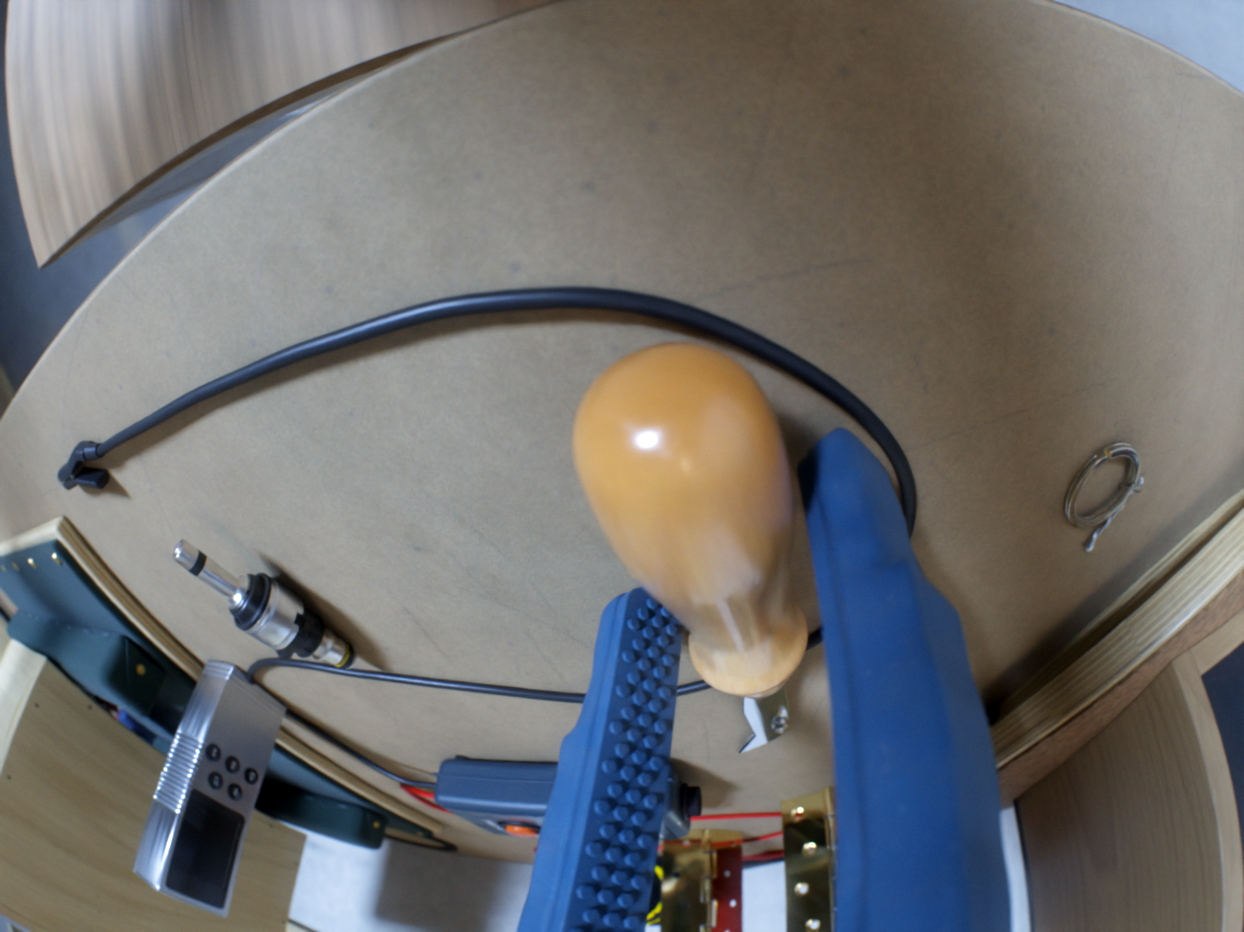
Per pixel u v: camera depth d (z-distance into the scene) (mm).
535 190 73
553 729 194
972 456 98
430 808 339
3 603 339
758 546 70
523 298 81
